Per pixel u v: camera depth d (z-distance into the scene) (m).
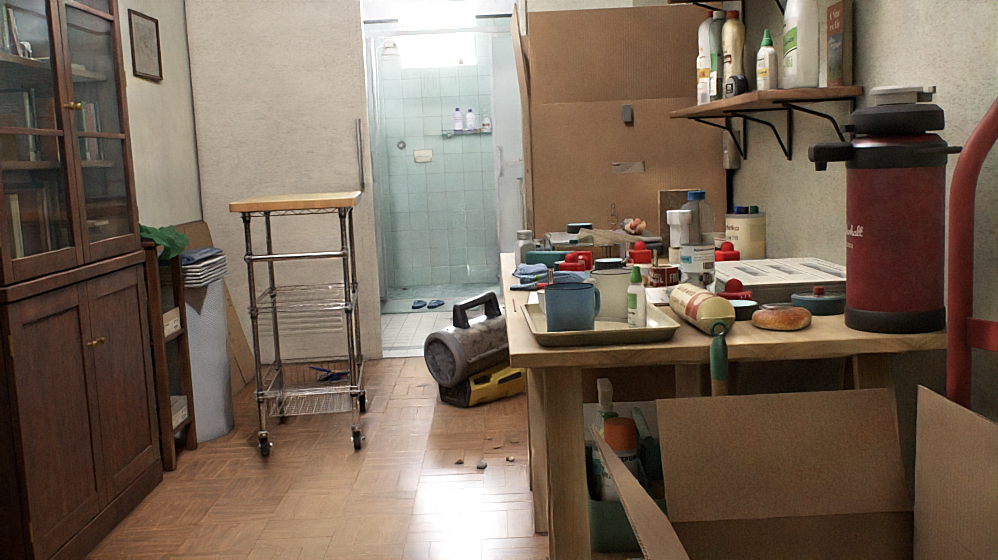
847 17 1.976
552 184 3.021
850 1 1.972
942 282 1.497
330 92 4.942
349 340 3.478
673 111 2.838
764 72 2.079
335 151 4.980
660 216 2.728
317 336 5.103
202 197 5.009
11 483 2.368
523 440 3.572
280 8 4.889
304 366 5.054
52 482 2.514
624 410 2.579
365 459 3.431
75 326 2.690
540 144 3.005
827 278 1.826
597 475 2.125
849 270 1.539
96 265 2.816
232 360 4.600
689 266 1.747
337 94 4.944
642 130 3.001
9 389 2.339
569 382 1.637
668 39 2.946
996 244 1.470
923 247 1.466
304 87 4.939
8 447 2.356
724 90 2.539
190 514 2.967
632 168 3.289
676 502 1.163
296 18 4.896
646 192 3.025
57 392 2.564
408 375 4.731
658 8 2.923
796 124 2.393
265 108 4.952
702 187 3.023
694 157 3.012
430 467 3.310
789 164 2.463
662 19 2.931
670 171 3.017
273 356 5.116
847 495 1.165
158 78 4.432
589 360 1.472
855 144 1.503
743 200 2.928
